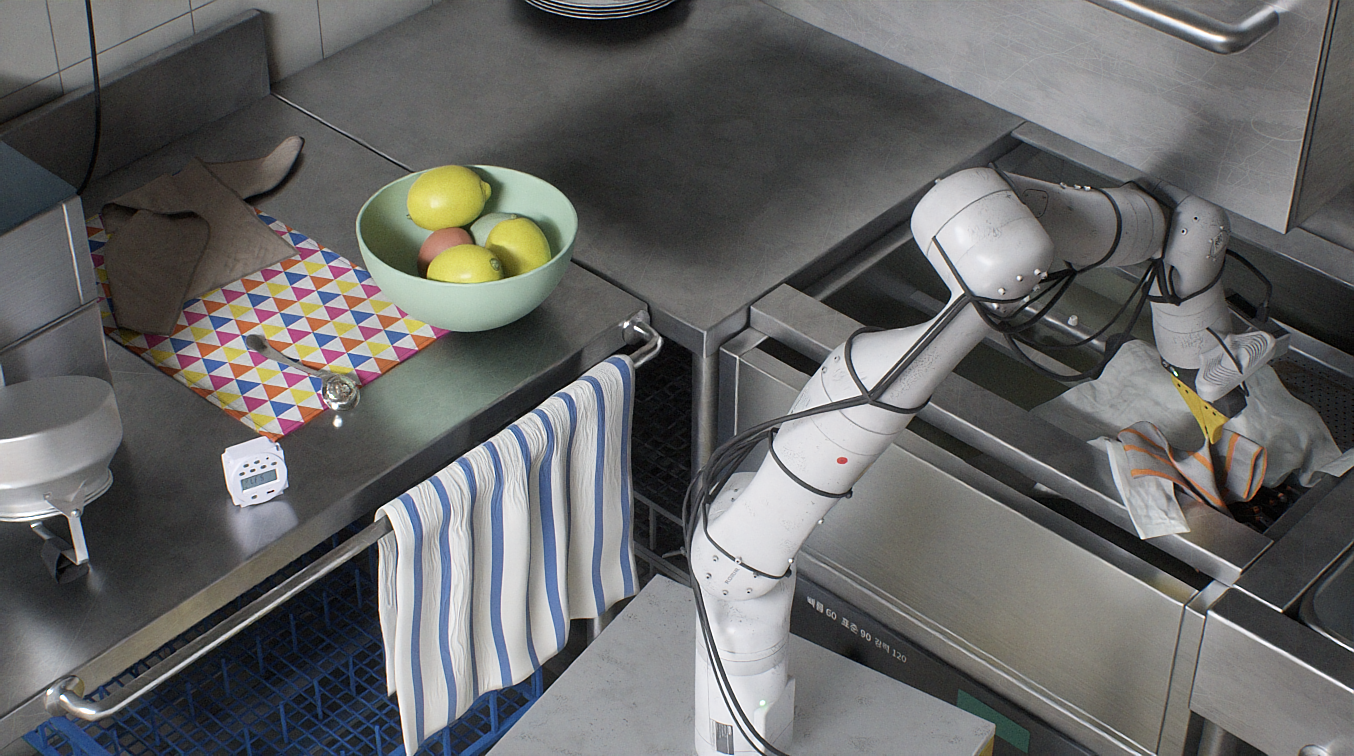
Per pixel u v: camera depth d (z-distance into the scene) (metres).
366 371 2.601
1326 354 2.802
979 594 2.572
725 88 3.084
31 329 2.366
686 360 3.450
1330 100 2.015
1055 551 2.454
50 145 2.830
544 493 2.602
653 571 3.139
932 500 2.555
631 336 2.701
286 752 2.984
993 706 2.632
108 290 2.720
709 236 2.815
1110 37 2.104
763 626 2.247
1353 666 2.248
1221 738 2.400
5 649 2.262
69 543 2.369
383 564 2.492
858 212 2.856
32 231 2.313
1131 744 2.511
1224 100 2.049
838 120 3.022
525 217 2.743
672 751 2.389
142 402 2.562
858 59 3.144
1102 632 2.461
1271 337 2.260
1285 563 2.362
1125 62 2.105
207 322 2.672
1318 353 2.810
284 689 3.072
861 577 2.706
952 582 2.595
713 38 3.187
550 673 3.429
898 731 2.411
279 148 2.943
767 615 2.253
